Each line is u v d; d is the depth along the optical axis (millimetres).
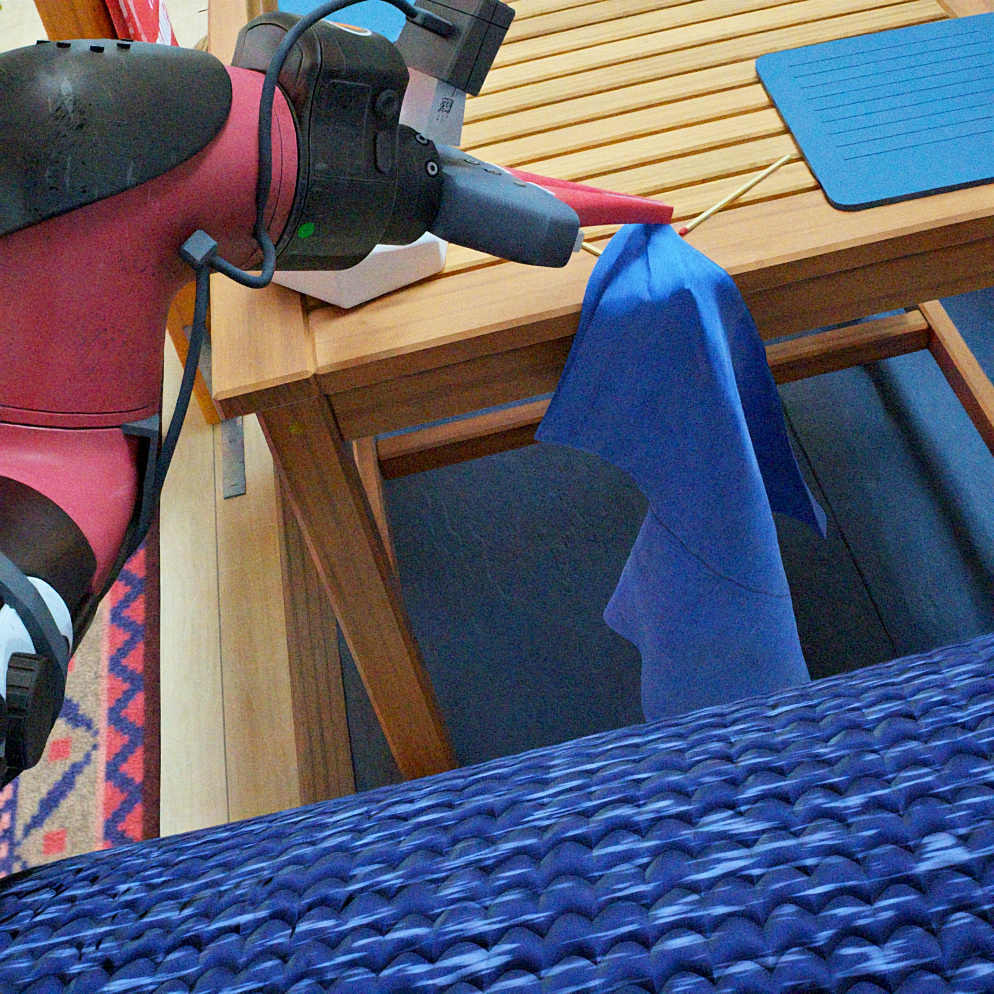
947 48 872
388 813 373
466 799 369
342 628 925
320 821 380
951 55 866
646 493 862
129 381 532
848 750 347
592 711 1109
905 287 813
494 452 1182
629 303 758
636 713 1100
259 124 535
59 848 1101
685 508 848
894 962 294
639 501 1257
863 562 1165
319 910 335
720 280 758
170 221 524
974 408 1107
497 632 1180
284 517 1316
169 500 1377
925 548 1164
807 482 1238
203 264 534
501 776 381
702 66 916
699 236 782
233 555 1309
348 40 569
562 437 806
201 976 324
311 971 320
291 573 1264
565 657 1150
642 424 824
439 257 789
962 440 1241
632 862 328
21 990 330
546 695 1127
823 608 1140
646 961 306
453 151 672
